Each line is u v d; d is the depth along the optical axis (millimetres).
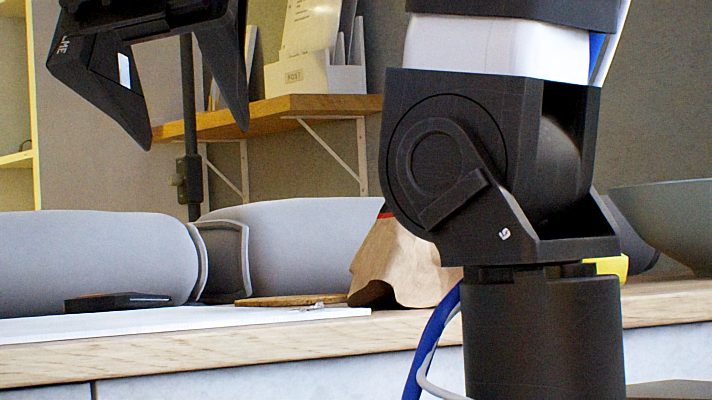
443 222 562
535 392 554
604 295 563
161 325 899
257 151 3128
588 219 610
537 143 565
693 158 2033
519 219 545
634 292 1129
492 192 550
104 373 849
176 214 3245
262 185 3113
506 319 558
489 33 561
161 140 3090
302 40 2780
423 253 1041
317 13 2750
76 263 1299
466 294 575
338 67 2656
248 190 3162
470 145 555
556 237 618
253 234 1404
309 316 952
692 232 1349
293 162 2996
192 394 889
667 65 2071
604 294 563
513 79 554
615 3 595
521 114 552
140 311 1159
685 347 1096
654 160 2099
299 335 916
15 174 3446
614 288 569
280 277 1405
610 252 597
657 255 1666
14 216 1310
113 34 823
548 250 552
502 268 569
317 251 1422
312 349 920
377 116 2720
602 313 561
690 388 791
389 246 1030
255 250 1398
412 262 1034
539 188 571
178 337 874
